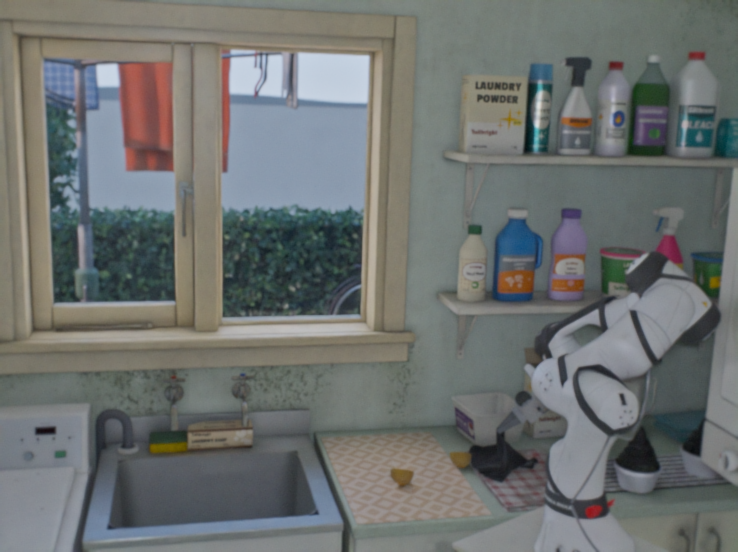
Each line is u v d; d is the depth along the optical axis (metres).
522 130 2.322
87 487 2.165
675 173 2.600
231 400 2.450
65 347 2.285
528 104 2.344
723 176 2.631
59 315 2.390
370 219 2.517
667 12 2.495
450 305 2.386
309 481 2.188
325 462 2.317
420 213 2.458
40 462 2.179
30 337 2.321
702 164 2.369
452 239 2.493
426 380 2.563
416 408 2.574
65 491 2.038
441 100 2.407
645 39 2.497
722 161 2.380
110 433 2.377
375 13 2.322
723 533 2.195
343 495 2.116
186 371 2.406
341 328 2.514
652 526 2.146
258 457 2.361
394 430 2.545
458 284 2.411
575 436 1.688
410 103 2.374
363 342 2.456
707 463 2.016
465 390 2.596
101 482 2.145
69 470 2.149
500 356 2.598
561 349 2.175
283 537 1.961
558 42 2.444
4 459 2.163
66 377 2.340
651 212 2.609
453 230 2.489
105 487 2.118
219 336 2.390
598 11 2.451
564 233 2.424
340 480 2.191
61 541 1.858
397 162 2.399
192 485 2.334
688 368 2.743
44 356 2.302
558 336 2.174
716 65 2.559
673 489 2.209
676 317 1.738
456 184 2.463
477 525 2.025
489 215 2.503
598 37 2.466
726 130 2.469
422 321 2.524
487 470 2.237
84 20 2.161
